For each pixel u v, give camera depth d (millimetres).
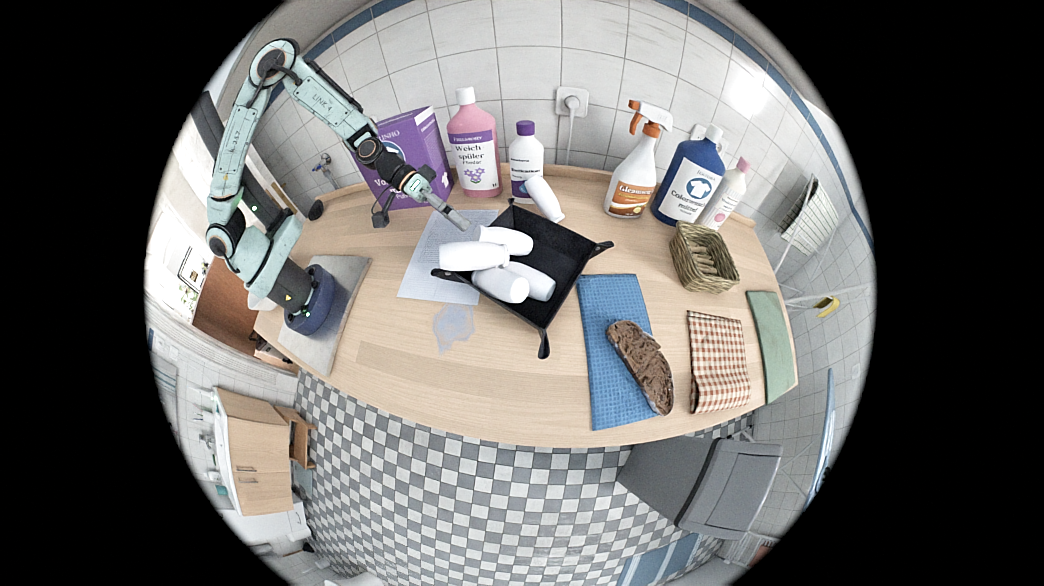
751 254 370
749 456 202
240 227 136
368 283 394
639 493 527
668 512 307
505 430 260
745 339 266
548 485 812
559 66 294
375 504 700
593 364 293
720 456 297
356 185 572
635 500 674
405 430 986
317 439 881
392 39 200
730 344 267
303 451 717
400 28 175
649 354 277
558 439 248
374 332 341
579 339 316
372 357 318
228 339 651
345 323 352
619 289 348
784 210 309
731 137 265
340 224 515
